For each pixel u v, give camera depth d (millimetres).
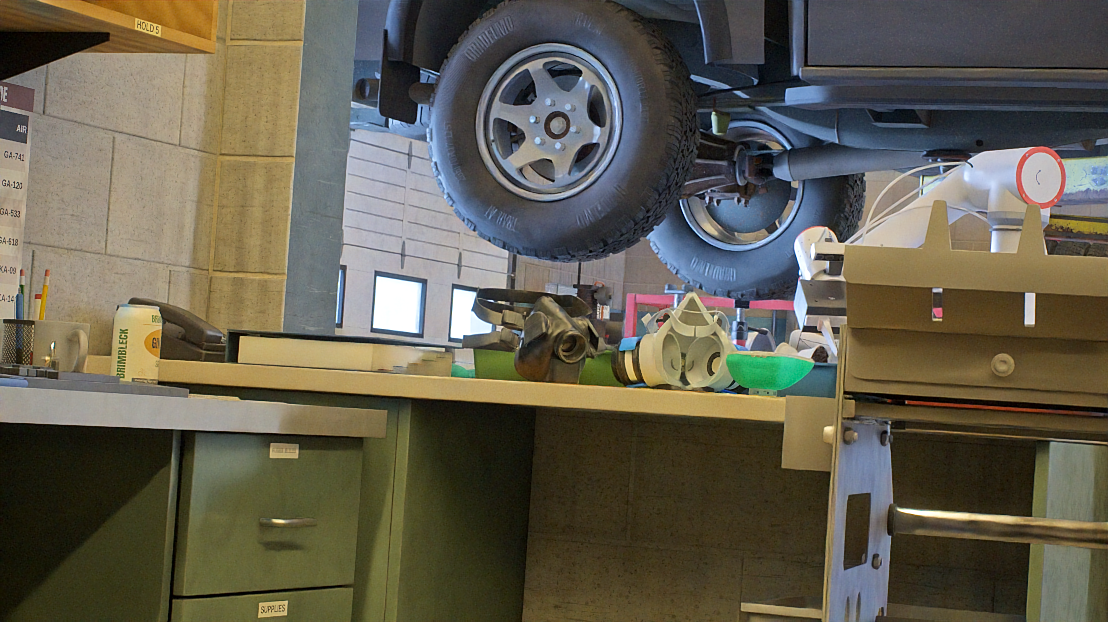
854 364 2334
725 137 9358
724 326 3886
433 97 7802
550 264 18313
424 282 16357
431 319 16481
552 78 7722
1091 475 3767
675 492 4219
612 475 4264
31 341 3876
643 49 7538
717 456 4195
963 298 2277
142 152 4369
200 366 4003
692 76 7963
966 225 18581
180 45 3912
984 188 4949
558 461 4303
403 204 16062
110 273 4296
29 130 4063
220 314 4572
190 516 3398
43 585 3452
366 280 15644
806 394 3938
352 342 3979
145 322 3584
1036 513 3514
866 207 18878
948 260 2253
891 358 2326
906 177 18775
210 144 4569
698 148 8426
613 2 7643
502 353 4132
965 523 2718
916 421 2626
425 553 3959
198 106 4525
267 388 3959
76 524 3438
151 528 3393
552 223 7608
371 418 3804
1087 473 3741
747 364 3688
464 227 16864
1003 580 4001
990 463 4020
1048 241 17797
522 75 7761
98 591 3418
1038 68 7145
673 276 19430
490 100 7755
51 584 3447
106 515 3421
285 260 4528
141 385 3388
